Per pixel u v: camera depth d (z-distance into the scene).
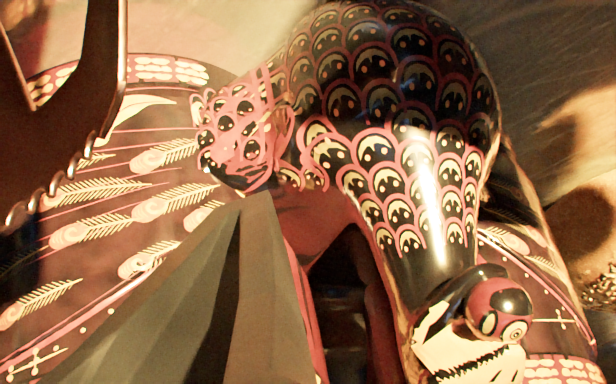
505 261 0.164
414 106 0.129
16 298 0.128
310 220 0.144
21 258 0.131
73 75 0.092
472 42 0.139
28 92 0.102
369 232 0.132
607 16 0.181
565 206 0.242
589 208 0.235
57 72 0.152
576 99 0.208
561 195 0.254
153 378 0.101
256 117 0.145
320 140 0.133
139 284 0.126
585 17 0.180
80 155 0.086
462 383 0.113
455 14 0.172
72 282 0.125
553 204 0.259
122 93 0.076
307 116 0.135
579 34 0.185
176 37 0.164
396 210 0.128
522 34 0.182
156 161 0.139
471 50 0.136
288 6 0.161
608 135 0.227
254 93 0.148
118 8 0.078
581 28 0.183
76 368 0.095
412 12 0.137
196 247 0.118
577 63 0.195
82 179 0.136
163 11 0.157
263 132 0.142
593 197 0.235
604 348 0.412
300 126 0.135
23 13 0.151
